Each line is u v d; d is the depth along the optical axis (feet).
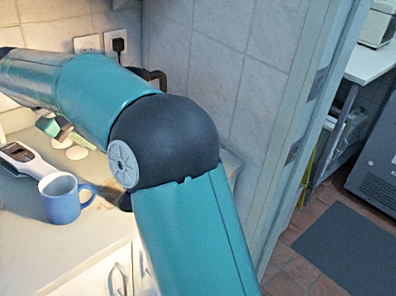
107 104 1.018
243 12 2.687
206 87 3.338
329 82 2.560
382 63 5.711
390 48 6.373
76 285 2.408
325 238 6.341
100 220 2.536
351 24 2.290
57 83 1.161
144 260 2.933
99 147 1.069
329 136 6.260
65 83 1.135
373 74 5.294
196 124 0.936
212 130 0.984
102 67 1.129
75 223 2.492
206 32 3.059
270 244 3.889
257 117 2.996
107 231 2.465
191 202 0.916
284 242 6.189
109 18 3.412
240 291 0.978
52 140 3.191
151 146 0.884
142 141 0.891
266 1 2.503
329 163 7.015
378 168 6.507
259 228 3.495
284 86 2.667
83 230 2.450
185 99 1.009
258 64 2.771
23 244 2.311
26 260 2.220
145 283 3.182
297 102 2.592
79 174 2.897
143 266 2.978
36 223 2.457
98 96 1.045
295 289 5.469
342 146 7.212
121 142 0.913
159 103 0.943
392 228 6.746
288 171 3.097
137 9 3.587
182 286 0.947
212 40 3.047
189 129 0.913
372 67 5.522
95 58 1.177
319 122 3.001
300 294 5.408
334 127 5.811
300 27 2.384
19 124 3.263
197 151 0.918
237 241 0.997
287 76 2.613
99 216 2.565
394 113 5.916
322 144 6.310
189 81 3.493
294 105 2.618
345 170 8.052
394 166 6.266
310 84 2.450
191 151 0.909
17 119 3.223
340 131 6.187
